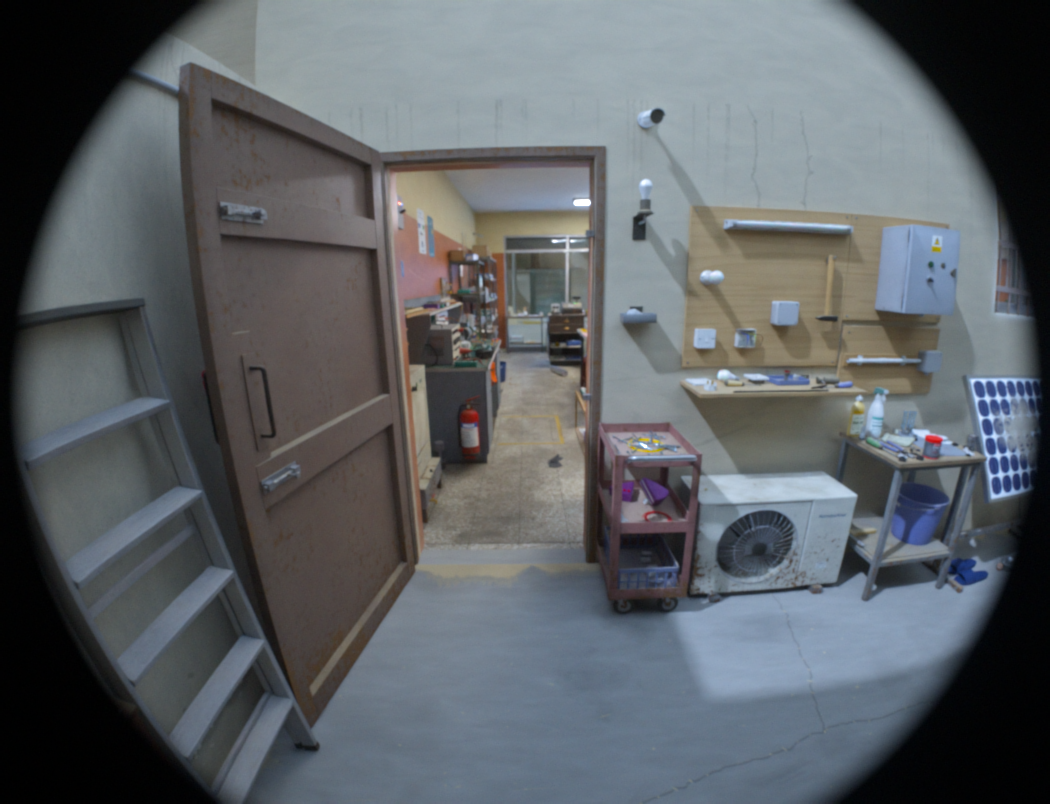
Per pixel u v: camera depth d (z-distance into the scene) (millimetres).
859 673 1574
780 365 2118
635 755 1354
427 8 1736
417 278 4131
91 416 856
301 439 1442
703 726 1441
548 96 1837
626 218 1968
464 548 2576
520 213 8997
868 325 2080
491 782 1278
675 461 1781
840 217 1934
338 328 1668
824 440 2237
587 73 1810
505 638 1900
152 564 961
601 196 1939
